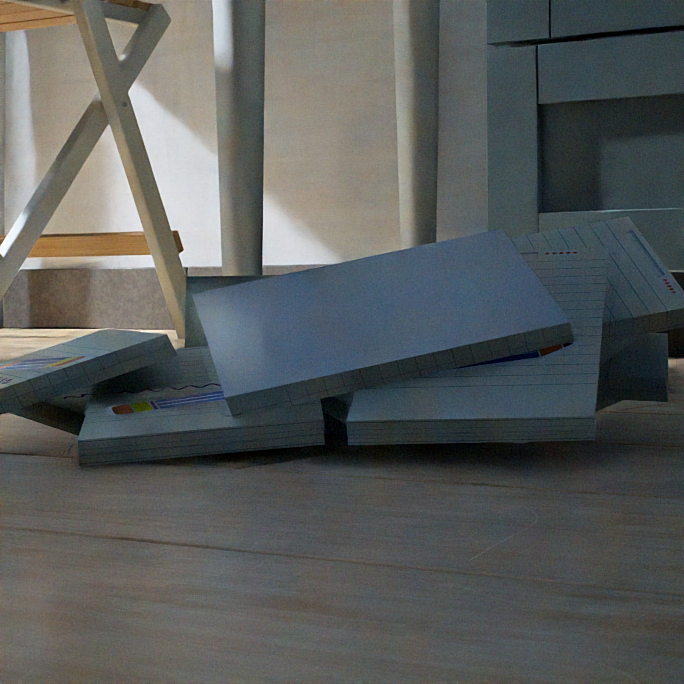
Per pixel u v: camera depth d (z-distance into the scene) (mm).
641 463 709
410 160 2430
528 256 828
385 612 396
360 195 2566
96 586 434
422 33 2411
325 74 2595
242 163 2093
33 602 413
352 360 740
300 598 415
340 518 554
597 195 1649
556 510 568
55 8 2190
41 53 2921
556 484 639
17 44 2952
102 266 2859
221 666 342
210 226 2728
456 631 374
